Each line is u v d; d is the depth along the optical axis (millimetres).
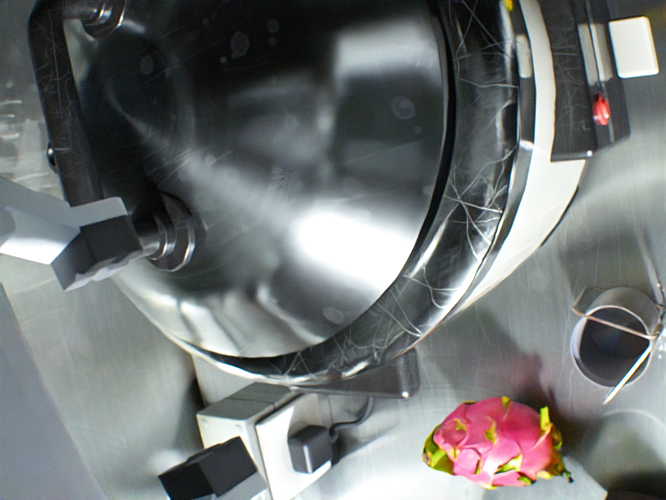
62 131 298
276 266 333
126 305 747
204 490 156
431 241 343
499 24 303
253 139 311
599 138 364
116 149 345
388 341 370
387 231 324
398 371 446
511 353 589
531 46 325
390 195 316
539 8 354
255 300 350
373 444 690
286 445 636
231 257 339
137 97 329
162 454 770
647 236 504
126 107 334
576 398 563
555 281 554
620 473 552
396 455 678
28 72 652
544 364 574
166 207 335
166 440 777
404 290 357
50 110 299
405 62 300
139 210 346
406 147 309
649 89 479
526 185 342
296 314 355
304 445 622
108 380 718
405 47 299
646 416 530
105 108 344
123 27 328
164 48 316
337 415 707
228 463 161
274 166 312
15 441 116
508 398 599
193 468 156
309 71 297
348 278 338
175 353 800
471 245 334
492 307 590
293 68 299
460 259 337
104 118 346
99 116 348
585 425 563
